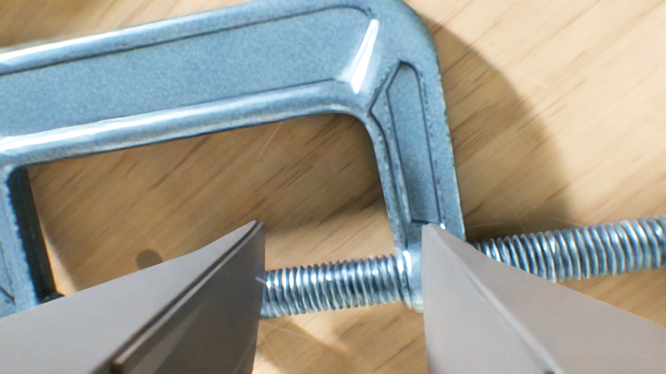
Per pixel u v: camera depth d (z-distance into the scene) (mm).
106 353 58
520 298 76
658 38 142
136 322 66
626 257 142
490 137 153
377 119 147
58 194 175
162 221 172
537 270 144
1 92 158
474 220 159
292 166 163
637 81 145
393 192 147
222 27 148
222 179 167
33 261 165
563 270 144
